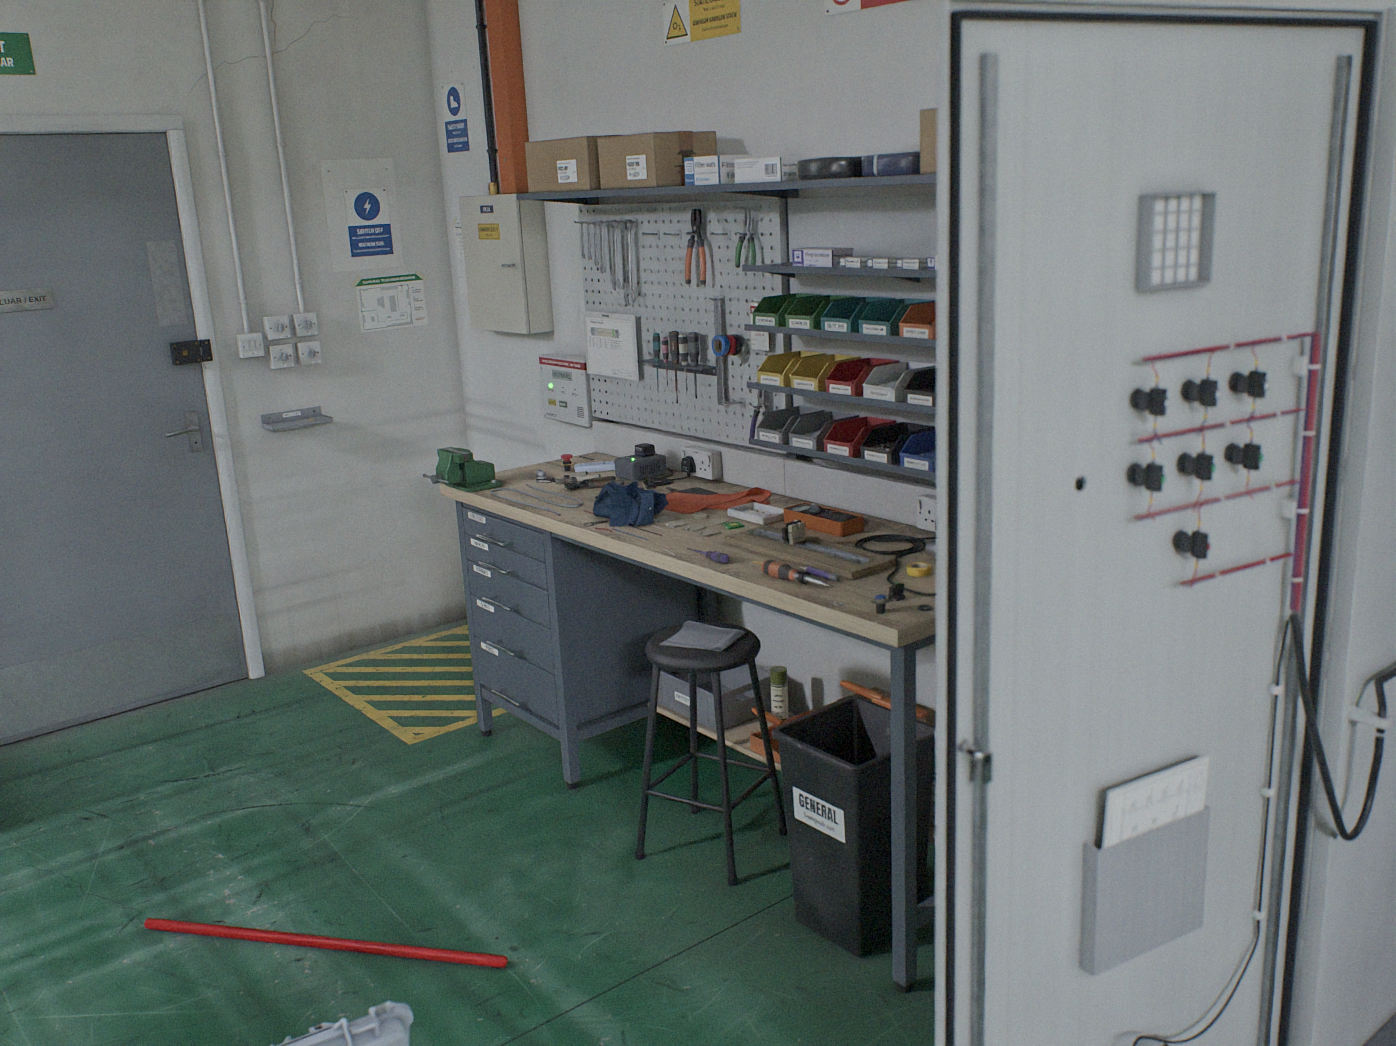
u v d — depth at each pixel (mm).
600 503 3521
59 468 4372
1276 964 2150
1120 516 1752
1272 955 2138
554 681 3828
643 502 3439
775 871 3375
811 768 2944
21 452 4288
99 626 4549
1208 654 1909
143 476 4554
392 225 4982
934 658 3467
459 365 5277
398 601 5290
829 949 3023
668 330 3969
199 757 4254
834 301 3227
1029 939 1845
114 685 4618
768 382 3419
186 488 4658
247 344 4658
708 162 3402
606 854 3504
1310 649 2034
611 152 3667
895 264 3012
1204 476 1756
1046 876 1834
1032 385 1621
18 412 4261
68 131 4204
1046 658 1739
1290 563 1961
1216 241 1731
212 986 2999
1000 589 1668
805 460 3717
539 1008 2858
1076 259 1612
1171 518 1804
